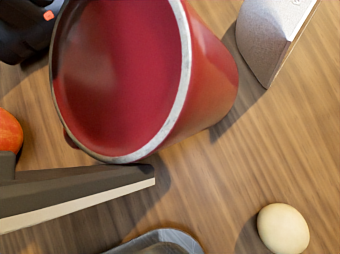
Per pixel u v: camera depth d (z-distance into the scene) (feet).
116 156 0.246
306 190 0.653
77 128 0.285
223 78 0.299
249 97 0.726
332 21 0.748
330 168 0.657
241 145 0.699
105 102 0.250
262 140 0.696
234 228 0.654
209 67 0.226
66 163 0.746
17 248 0.706
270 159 0.682
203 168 0.698
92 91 0.259
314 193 0.649
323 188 0.648
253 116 0.713
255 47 0.622
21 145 0.732
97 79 0.251
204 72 0.211
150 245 0.596
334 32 0.739
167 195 0.693
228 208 0.667
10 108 0.811
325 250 0.614
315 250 0.617
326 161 0.662
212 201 0.676
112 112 0.246
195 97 0.206
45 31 0.715
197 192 0.686
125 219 0.691
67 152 0.753
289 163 0.673
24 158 0.766
